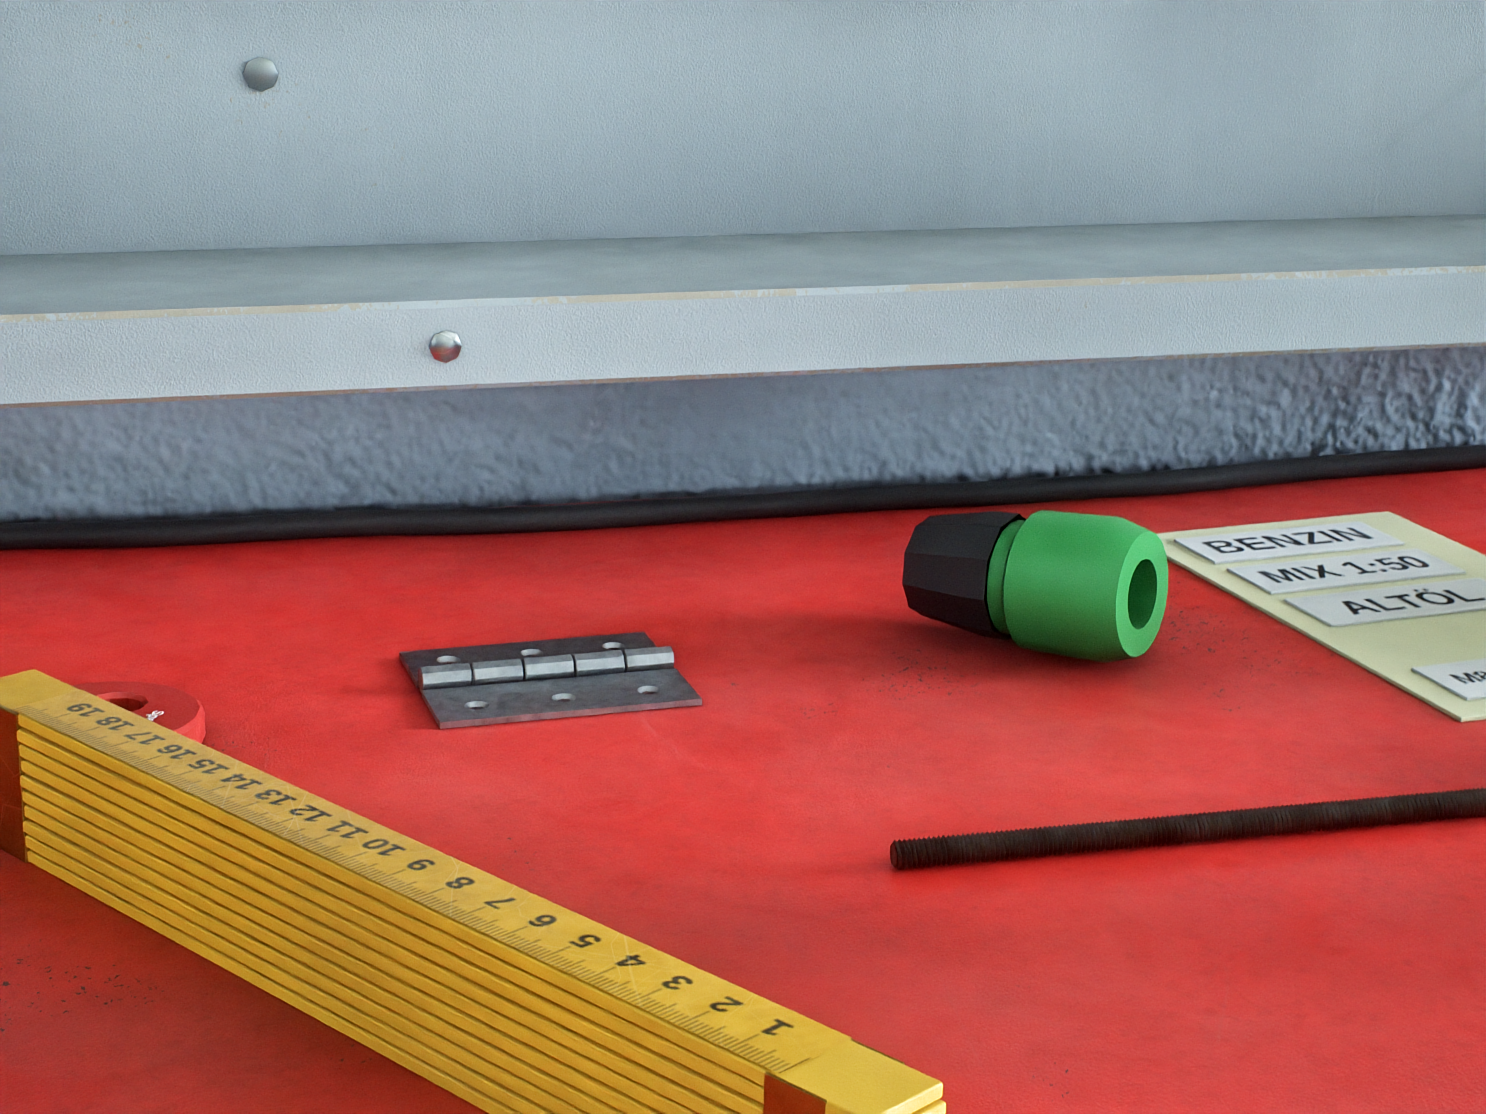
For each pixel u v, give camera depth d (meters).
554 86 0.699
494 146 0.699
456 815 0.529
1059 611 0.611
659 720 0.584
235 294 0.629
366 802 0.535
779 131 0.719
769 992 0.456
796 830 0.525
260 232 0.690
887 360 0.660
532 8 0.691
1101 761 0.565
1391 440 0.834
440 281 0.650
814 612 0.660
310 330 0.620
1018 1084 0.426
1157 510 0.757
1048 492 0.759
